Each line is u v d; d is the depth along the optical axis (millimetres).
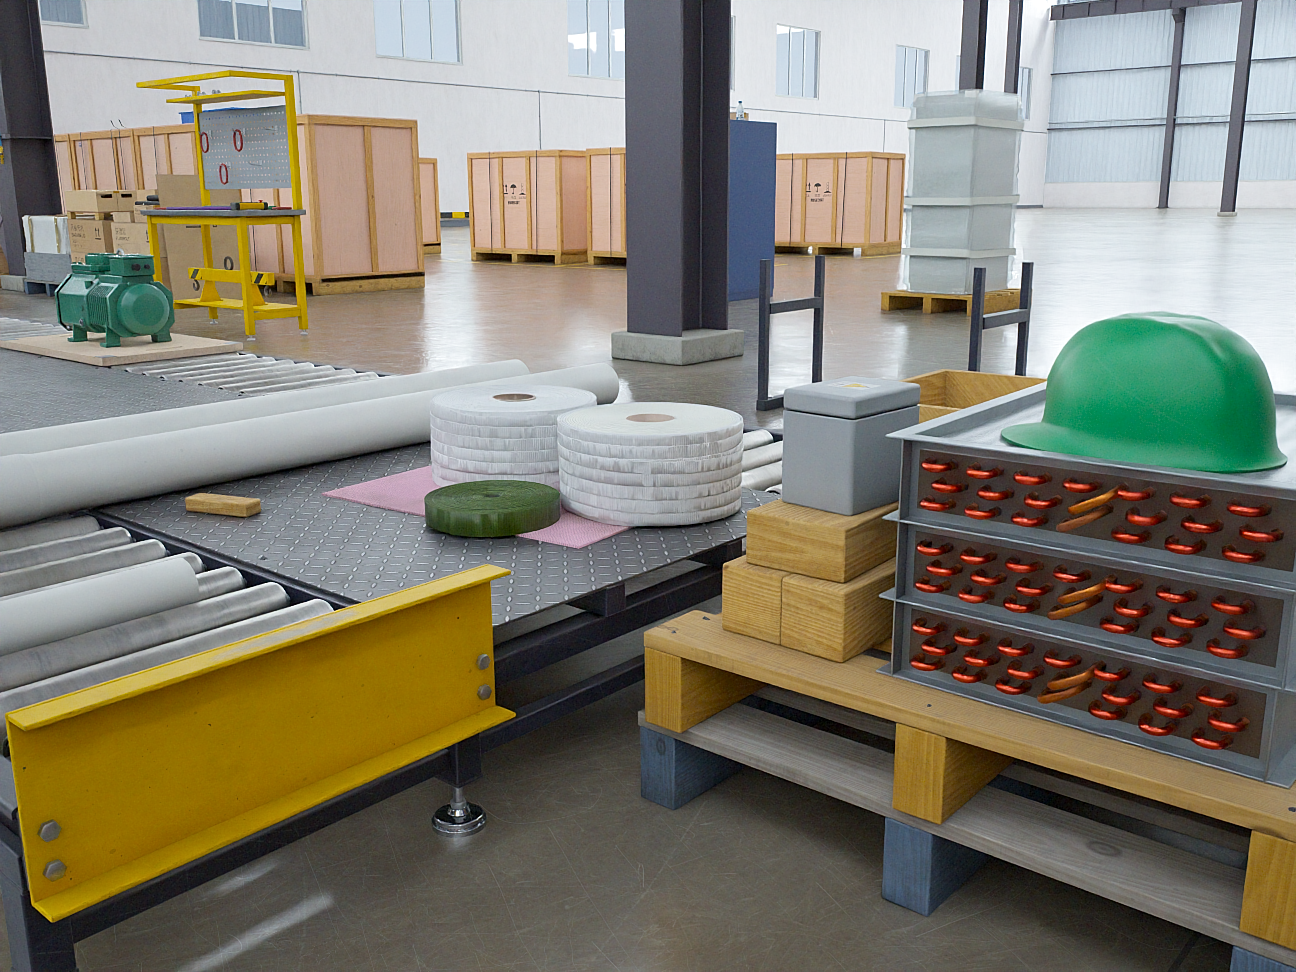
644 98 5569
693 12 5662
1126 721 1227
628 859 1467
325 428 2372
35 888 1079
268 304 7138
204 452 2179
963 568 1308
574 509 1984
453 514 1881
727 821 1554
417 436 2556
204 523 1982
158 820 1162
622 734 1806
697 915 1352
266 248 10173
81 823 1103
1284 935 1083
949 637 1345
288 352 6235
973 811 1328
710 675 1555
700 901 1379
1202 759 1171
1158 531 1161
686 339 5634
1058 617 1208
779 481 2351
